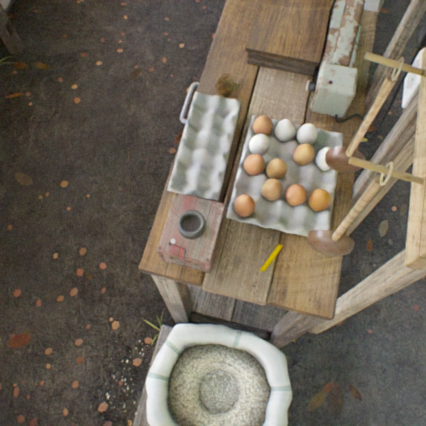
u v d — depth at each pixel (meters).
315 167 0.893
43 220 1.740
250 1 1.112
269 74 1.023
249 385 0.871
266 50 0.971
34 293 1.627
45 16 2.158
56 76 2.015
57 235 1.715
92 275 1.653
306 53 0.968
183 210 0.810
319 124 0.969
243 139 0.954
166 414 0.819
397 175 0.468
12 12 2.168
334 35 0.991
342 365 1.529
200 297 1.381
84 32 2.118
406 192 1.787
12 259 1.677
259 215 0.873
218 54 1.045
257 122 0.911
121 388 1.500
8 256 1.682
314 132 0.898
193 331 0.863
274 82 1.014
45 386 1.503
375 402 1.483
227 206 0.892
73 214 1.750
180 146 0.917
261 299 0.819
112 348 1.551
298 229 0.842
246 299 0.828
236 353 0.899
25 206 1.763
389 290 0.597
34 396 1.490
